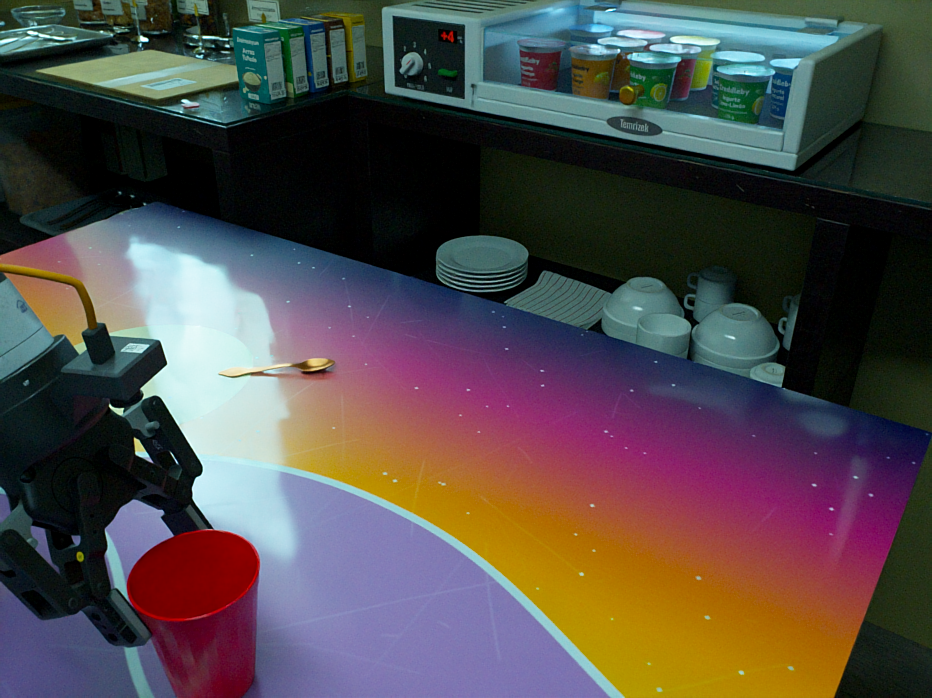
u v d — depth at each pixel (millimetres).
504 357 924
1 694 551
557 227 1703
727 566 655
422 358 921
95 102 1434
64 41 1743
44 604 470
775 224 1447
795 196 1080
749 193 1113
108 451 501
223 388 867
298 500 718
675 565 655
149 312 1009
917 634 1591
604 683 562
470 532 686
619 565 655
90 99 1439
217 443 786
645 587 635
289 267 1121
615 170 1212
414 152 1569
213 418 821
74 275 1096
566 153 1247
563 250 1716
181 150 2305
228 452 775
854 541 680
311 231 1475
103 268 1114
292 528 688
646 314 1367
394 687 558
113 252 1159
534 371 900
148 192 1998
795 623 607
